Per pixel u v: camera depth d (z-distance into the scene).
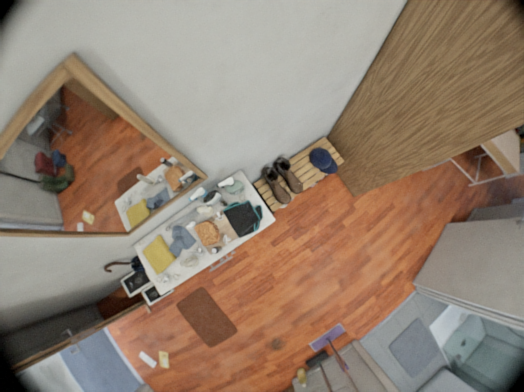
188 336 1.631
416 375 1.451
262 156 1.116
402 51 0.622
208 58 0.349
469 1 0.276
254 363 1.575
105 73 0.233
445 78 0.530
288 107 0.769
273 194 1.441
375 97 0.936
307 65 0.571
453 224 1.697
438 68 0.531
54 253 0.486
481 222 1.315
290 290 1.735
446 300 1.240
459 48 0.410
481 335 1.476
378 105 0.953
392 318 1.638
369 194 1.909
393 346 1.558
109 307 1.664
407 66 0.650
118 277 1.394
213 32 0.299
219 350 1.604
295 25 0.386
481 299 0.864
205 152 0.686
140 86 0.304
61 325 1.101
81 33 0.156
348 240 1.821
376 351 1.565
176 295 1.720
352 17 0.443
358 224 1.851
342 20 0.439
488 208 1.613
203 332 1.636
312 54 0.529
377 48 0.700
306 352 1.597
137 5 0.178
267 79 0.529
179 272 0.964
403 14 0.501
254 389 1.503
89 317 1.473
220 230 1.005
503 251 0.914
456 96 0.530
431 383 1.347
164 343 1.604
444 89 0.562
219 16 0.274
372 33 0.570
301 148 1.508
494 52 0.310
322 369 1.392
